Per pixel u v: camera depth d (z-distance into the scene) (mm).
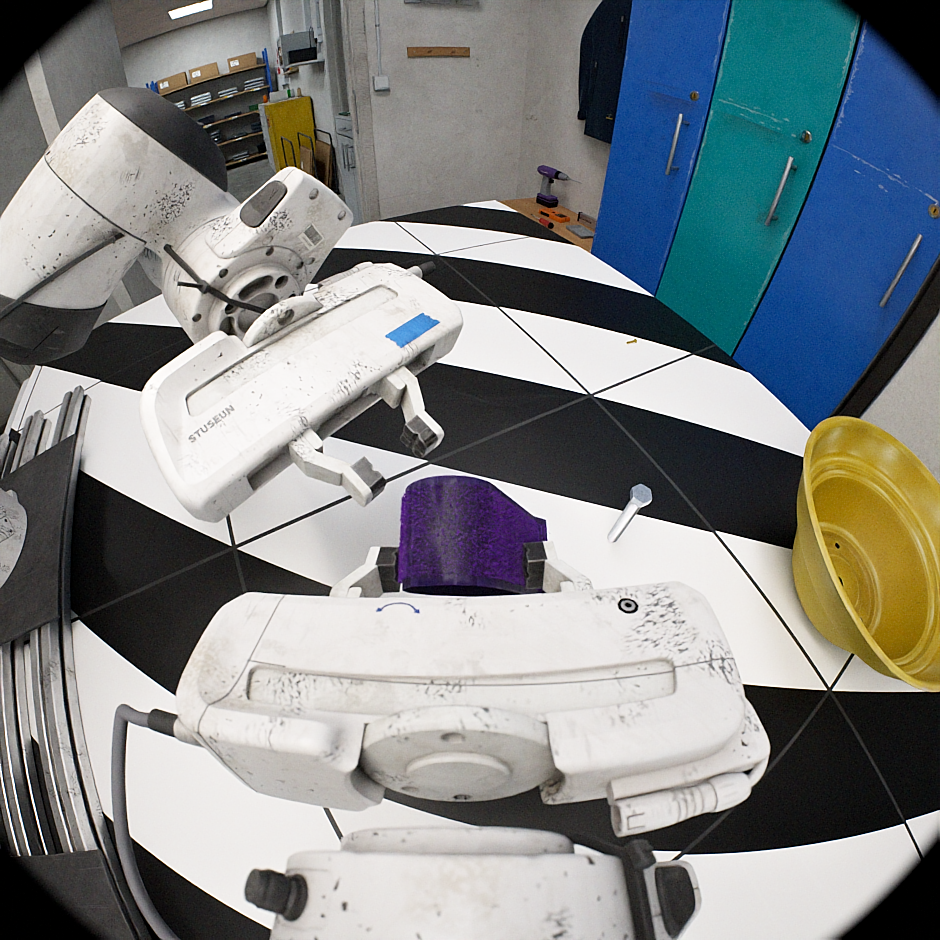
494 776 100
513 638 132
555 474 452
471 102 1557
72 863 135
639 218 973
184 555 380
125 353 604
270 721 91
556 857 54
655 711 100
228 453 170
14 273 111
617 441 482
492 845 62
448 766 96
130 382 552
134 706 278
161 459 156
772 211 600
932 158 260
